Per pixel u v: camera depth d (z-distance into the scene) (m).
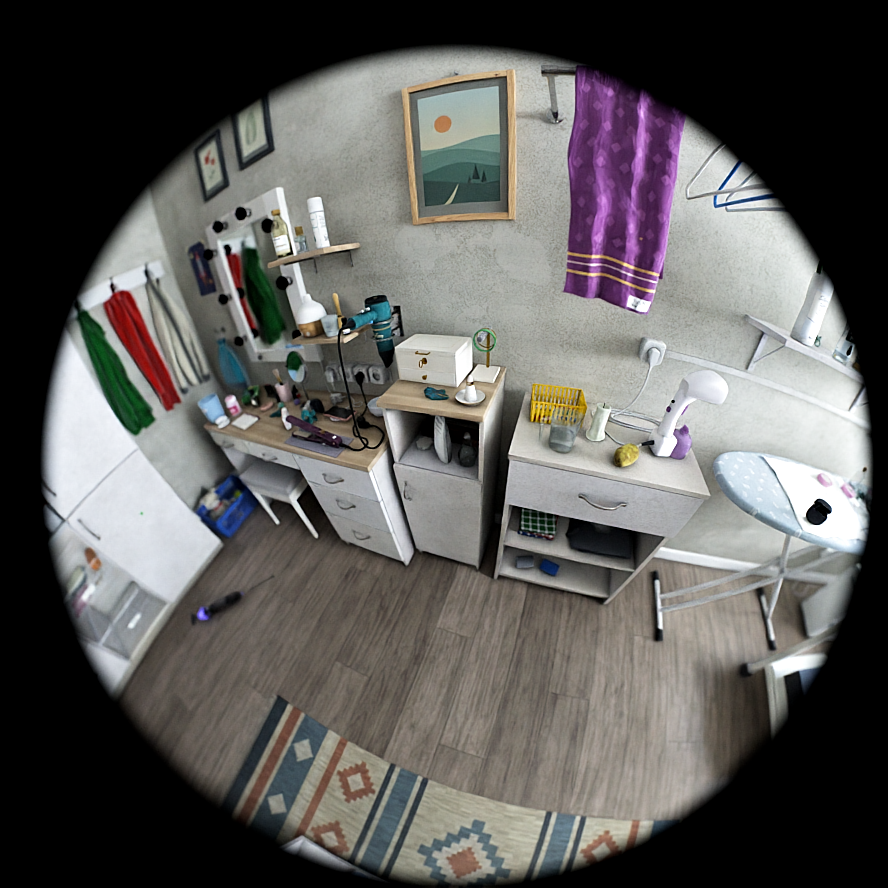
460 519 1.143
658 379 0.829
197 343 1.462
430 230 0.755
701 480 0.672
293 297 1.028
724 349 0.666
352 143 0.587
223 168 0.655
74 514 0.636
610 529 1.091
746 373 0.665
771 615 0.991
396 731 0.891
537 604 1.285
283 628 1.200
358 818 0.615
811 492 0.536
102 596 0.959
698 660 0.951
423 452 1.096
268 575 1.419
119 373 0.938
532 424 0.889
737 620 1.035
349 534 1.417
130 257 0.831
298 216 0.801
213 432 1.261
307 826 0.557
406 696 1.000
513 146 0.509
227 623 1.184
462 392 0.854
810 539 0.444
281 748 0.784
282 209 0.767
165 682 0.877
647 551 0.925
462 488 1.006
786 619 0.942
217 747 0.723
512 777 0.744
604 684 0.971
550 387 0.924
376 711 0.949
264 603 1.292
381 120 0.524
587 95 0.256
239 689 0.946
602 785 0.668
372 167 0.640
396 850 0.529
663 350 0.727
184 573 1.234
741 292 0.539
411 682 1.045
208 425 1.254
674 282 0.618
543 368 0.966
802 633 0.849
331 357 1.241
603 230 0.429
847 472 0.624
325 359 1.260
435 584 1.394
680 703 0.835
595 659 1.058
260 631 1.176
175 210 0.823
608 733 0.818
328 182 0.694
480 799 0.686
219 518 1.515
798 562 1.020
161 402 1.315
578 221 0.439
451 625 1.235
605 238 0.441
